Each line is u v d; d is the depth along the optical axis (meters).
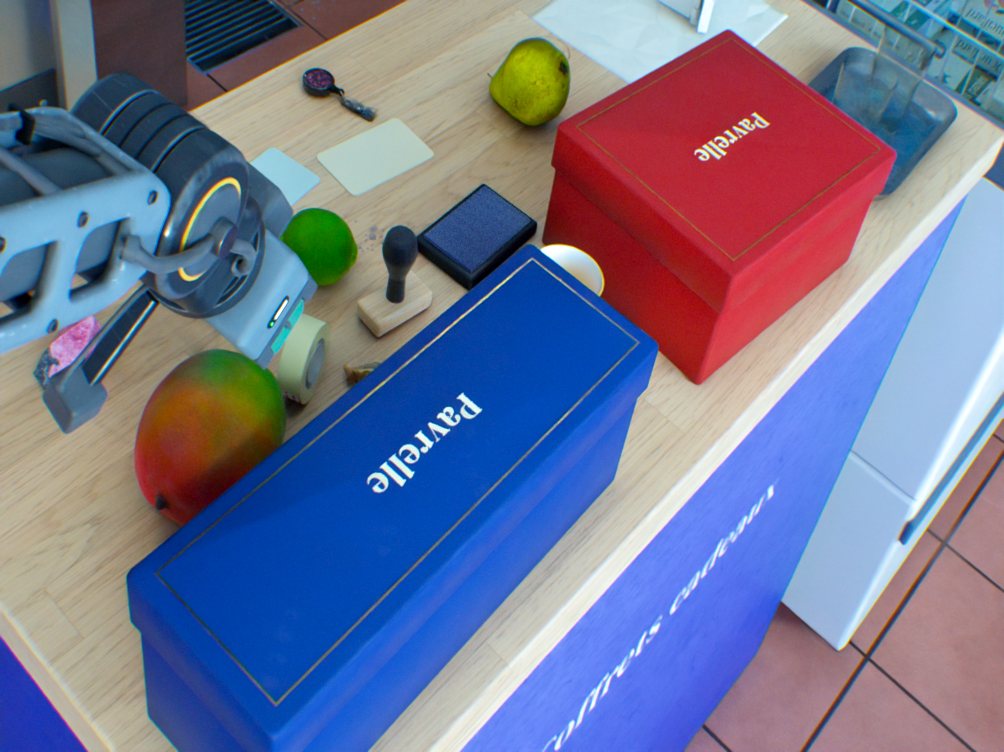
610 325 0.836
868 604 1.842
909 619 2.022
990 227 1.430
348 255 0.973
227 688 0.621
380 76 1.191
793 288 1.047
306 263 0.959
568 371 0.801
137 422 0.877
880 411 1.647
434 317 0.994
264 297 0.641
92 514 0.822
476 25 1.276
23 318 0.462
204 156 0.537
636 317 1.017
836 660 1.946
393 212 1.068
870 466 1.702
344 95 1.162
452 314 0.817
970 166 1.264
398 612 0.665
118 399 0.887
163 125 0.541
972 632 2.027
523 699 0.906
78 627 0.768
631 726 1.338
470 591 0.761
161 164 0.532
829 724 1.870
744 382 1.007
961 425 1.577
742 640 1.715
